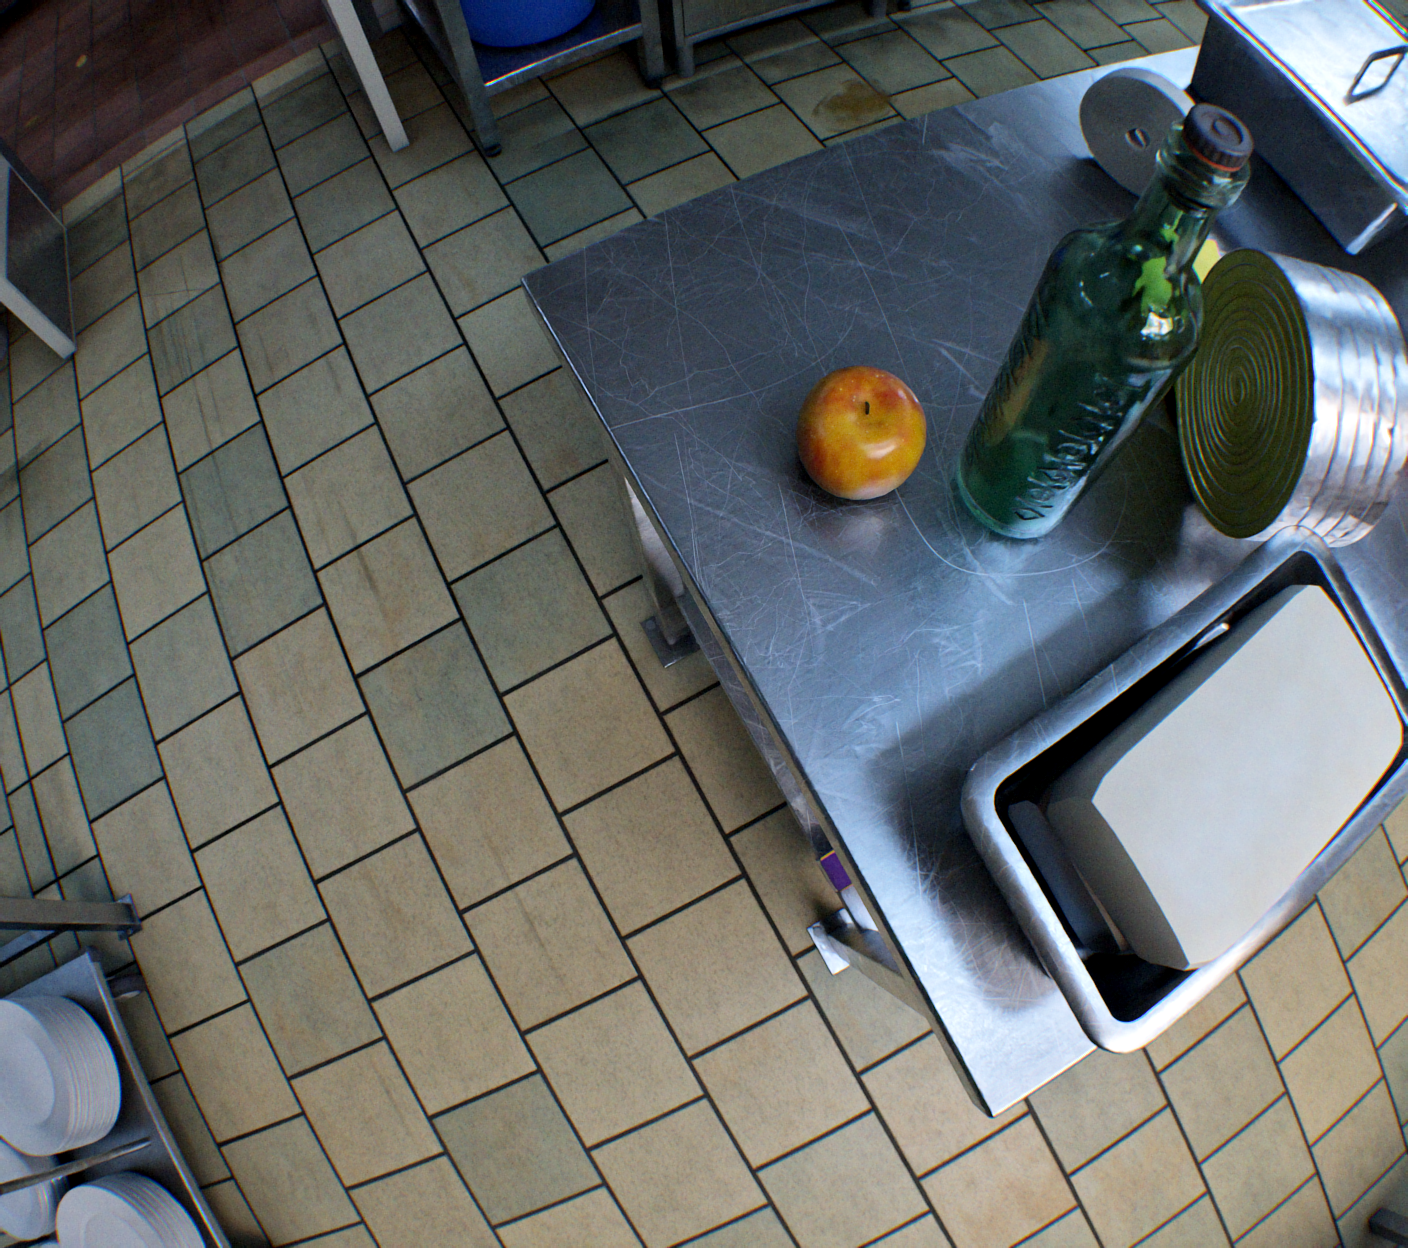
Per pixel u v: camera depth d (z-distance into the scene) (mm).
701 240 584
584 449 1497
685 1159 1195
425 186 1687
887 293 565
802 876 1299
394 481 1505
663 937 1287
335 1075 1249
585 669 1400
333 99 1801
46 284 1572
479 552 1460
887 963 764
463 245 1634
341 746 1389
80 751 1413
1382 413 357
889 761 487
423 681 1409
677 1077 1230
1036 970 451
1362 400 357
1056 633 500
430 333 1582
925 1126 1185
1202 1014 1190
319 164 1737
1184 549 508
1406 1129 1072
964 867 469
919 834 476
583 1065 1242
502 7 1406
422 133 1735
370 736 1391
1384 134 487
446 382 1551
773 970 1266
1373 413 358
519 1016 1266
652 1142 1204
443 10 1293
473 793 1358
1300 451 379
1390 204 485
